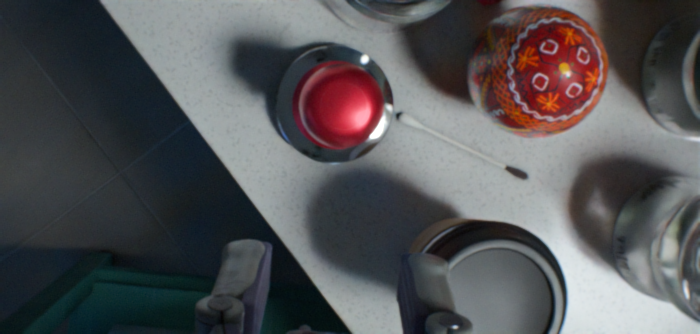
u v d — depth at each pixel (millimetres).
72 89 1345
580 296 486
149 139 1357
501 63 392
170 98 1354
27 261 1360
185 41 463
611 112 479
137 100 1352
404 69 471
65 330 1372
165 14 462
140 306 1225
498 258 373
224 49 465
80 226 1361
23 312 965
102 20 1340
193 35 463
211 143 468
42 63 1340
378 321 480
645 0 475
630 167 482
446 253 371
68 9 1336
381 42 469
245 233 1376
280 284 1264
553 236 482
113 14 460
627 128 480
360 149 460
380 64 470
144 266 1371
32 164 1350
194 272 1376
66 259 1364
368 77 389
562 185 480
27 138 1347
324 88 384
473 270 372
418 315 235
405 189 476
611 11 475
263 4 464
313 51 456
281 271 1384
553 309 376
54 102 1345
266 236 1378
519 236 376
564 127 402
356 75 386
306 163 472
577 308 486
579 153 480
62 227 1360
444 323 229
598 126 479
